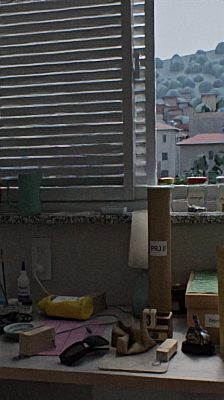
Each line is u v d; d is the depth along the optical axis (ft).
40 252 6.244
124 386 4.023
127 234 6.001
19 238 6.310
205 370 4.061
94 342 4.423
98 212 6.288
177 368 4.116
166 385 3.947
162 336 4.709
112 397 4.199
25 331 4.555
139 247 5.377
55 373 4.149
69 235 6.162
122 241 6.018
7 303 6.123
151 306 5.107
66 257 6.185
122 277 6.039
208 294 4.645
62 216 5.967
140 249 5.370
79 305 5.358
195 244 5.828
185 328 5.114
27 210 6.073
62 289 6.216
